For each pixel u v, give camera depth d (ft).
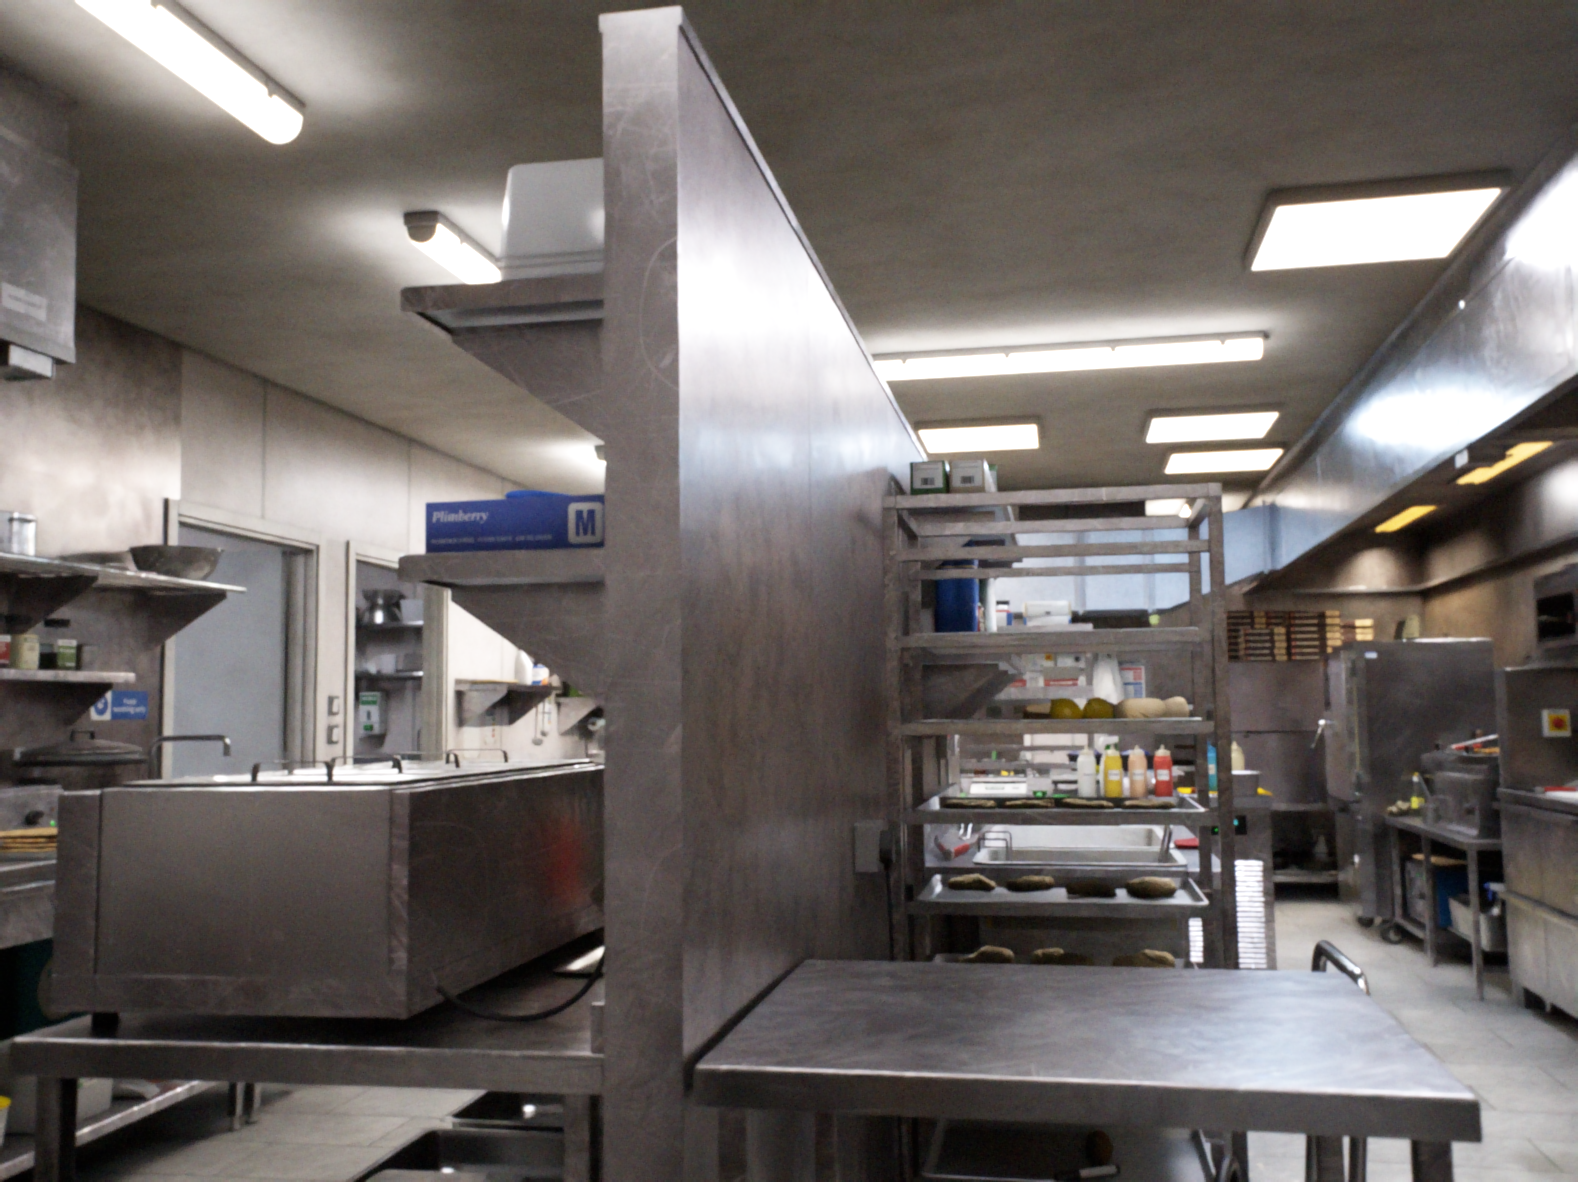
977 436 23.273
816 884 7.047
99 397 16.152
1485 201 12.801
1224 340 17.568
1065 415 22.374
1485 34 9.941
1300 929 26.467
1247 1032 4.948
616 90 4.858
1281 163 12.184
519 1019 5.213
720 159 5.411
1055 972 6.099
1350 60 10.287
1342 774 25.742
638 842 4.643
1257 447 24.886
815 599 7.235
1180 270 15.082
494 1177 6.200
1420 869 23.685
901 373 18.381
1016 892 9.599
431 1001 5.202
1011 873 10.213
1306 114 11.196
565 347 5.319
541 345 5.338
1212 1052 4.664
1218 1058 4.584
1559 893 17.376
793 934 6.429
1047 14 9.530
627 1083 4.588
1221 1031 4.965
